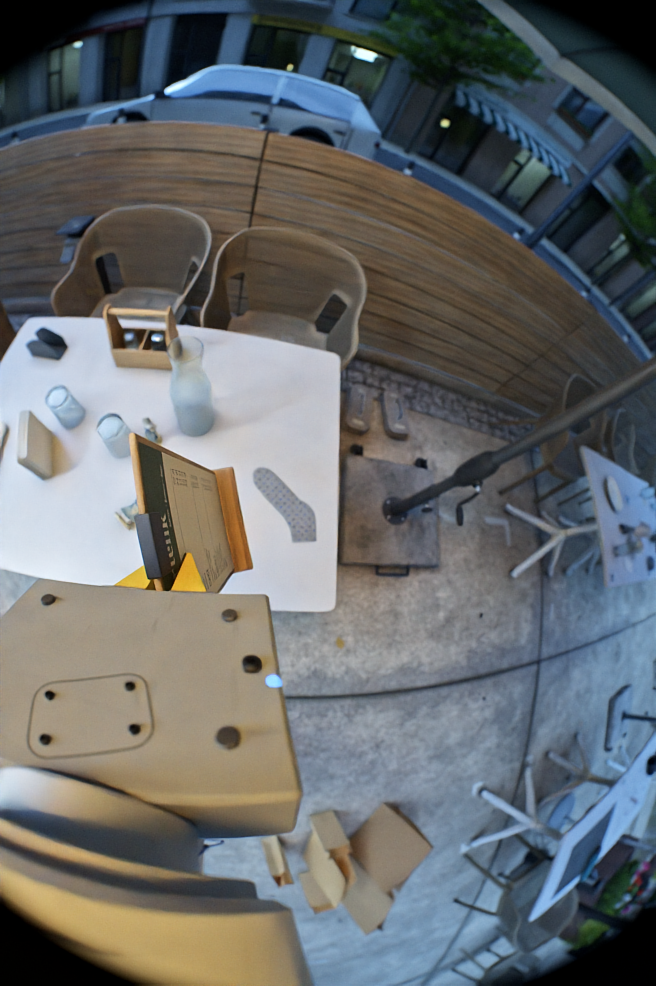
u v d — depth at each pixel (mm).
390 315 1526
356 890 673
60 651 62
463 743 1274
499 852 1013
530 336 1497
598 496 1160
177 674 70
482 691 1416
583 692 1674
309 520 694
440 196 849
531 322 1395
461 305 1393
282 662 1179
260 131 622
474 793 1170
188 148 641
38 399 550
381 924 471
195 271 1246
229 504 318
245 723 60
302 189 874
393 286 1338
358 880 718
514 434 2220
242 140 649
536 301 1252
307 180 835
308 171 797
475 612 1565
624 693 1762
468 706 1360
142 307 1015
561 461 1614
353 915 546
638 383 423
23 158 373
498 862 972
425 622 1449
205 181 796
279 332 1187
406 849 742
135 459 127
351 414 1634
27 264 901
